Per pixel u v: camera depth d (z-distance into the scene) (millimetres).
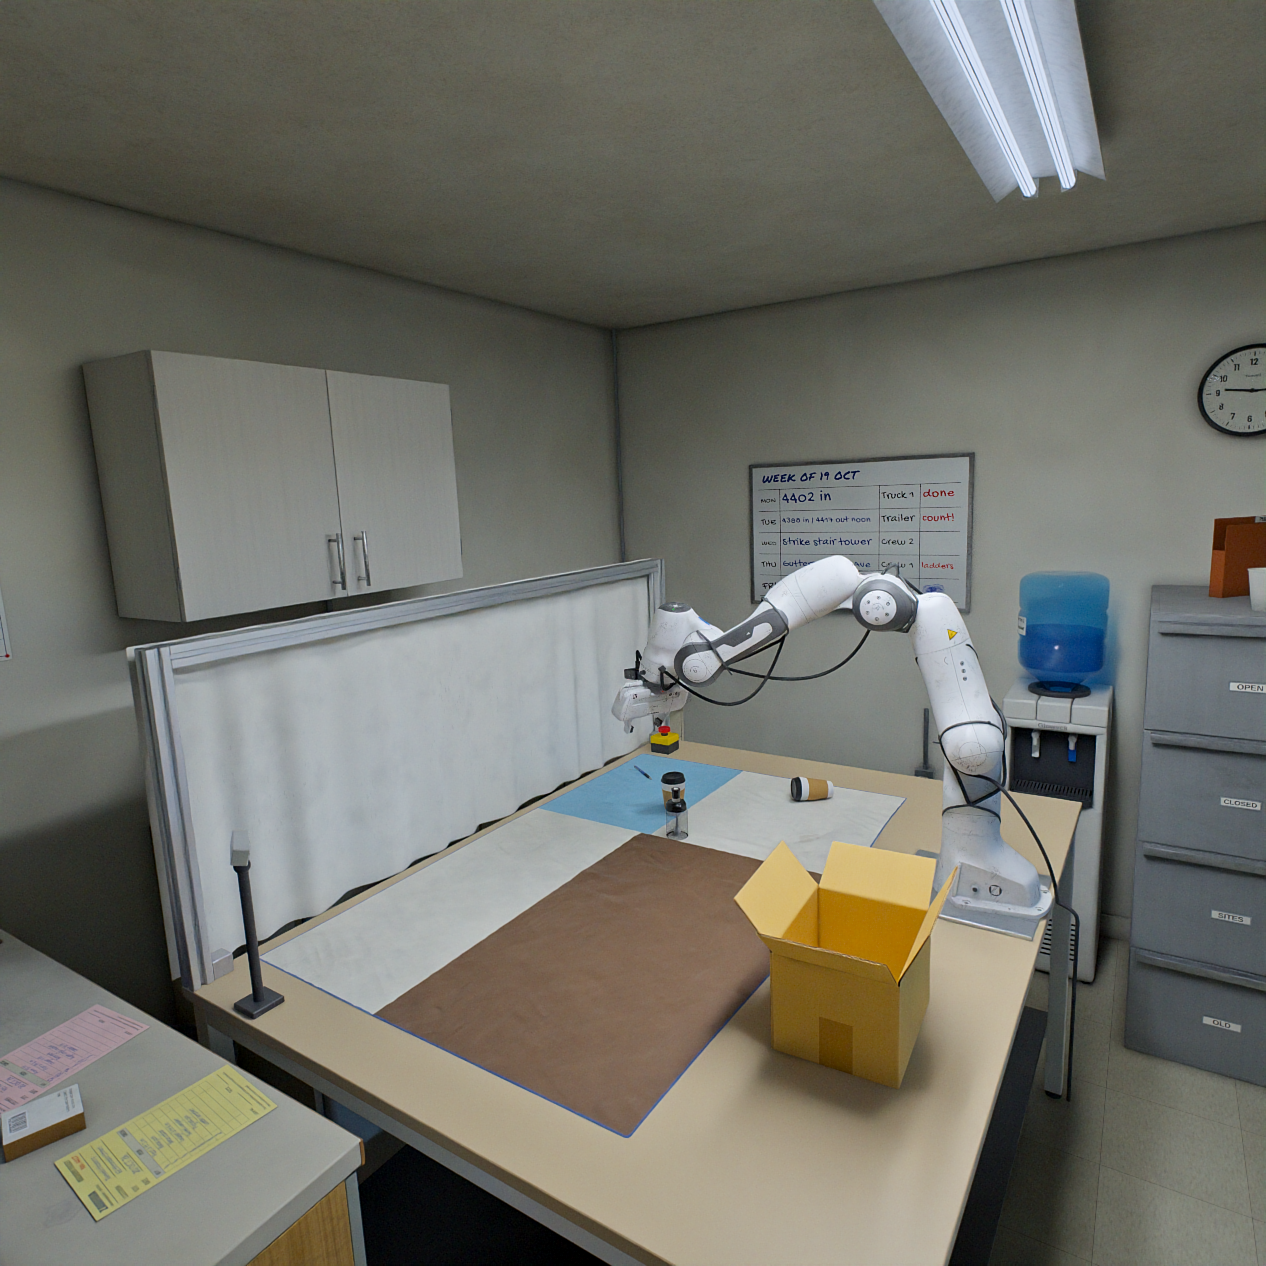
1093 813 2657
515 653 2244
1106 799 2876
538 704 2332
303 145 1676
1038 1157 2073
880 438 3201
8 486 1812
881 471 3206
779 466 3427
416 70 1401
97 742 1994
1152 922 2358
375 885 1969
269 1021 1383
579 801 2306
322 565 2155
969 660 1603
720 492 3605
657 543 3820
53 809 1921
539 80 1453
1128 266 2688
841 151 1823
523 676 2283
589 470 3662
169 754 1424
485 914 1705
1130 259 2682
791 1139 1088
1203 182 2122
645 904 1718
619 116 1606
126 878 2069
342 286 2516
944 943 1529
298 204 2004
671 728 3226
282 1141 1036
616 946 1565
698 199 2088
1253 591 2206
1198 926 2297
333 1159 1004
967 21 1231
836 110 1620
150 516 1865
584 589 2477
